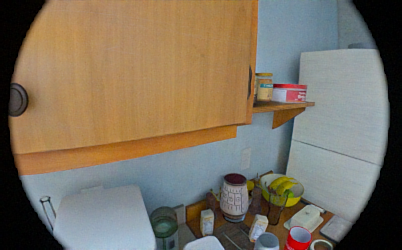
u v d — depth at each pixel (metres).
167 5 0.197
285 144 1.041
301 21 0.930
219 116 0.271
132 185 0.409
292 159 0.903
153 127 0.215
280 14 0.814
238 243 0.577
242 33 0.267
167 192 0.634
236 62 0.271
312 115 0.794
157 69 0.205
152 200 0.605
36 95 0.143
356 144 0.629
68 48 0.152
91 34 0.161
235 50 0.265
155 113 0.213
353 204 0.626
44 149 0.154
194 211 0.699
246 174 0.876
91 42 0.162
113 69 0.179
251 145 0.855
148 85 0.202
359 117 0.615
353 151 0.641
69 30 0.149
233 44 0.261
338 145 0.696
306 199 0.835
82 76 0.164
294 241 0.480
